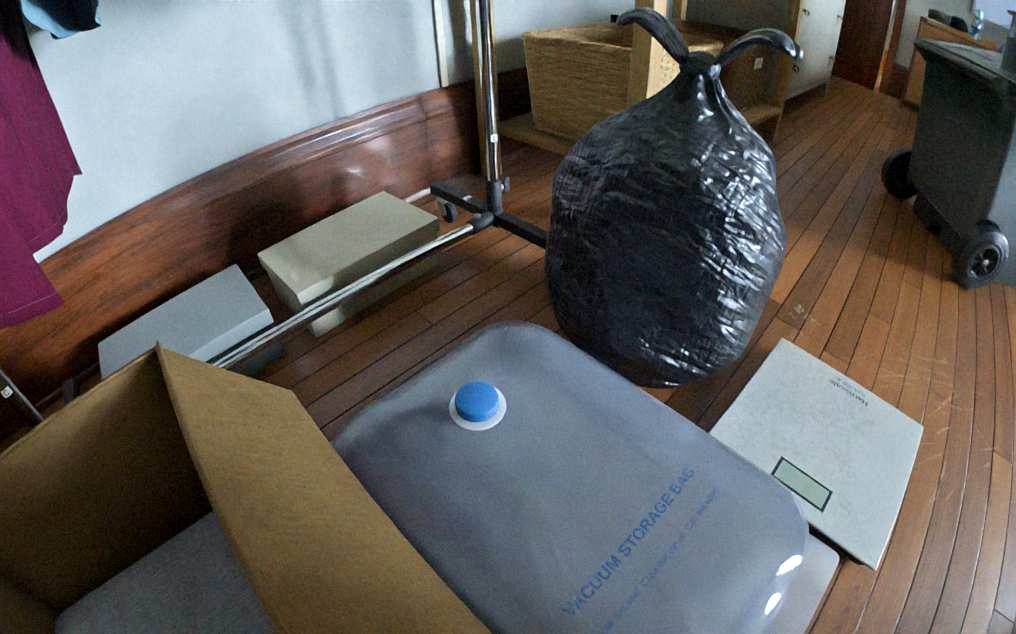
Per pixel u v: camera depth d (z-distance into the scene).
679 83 0.474
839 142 1.595
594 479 0.411
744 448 0.576
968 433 0.565
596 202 0.530
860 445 0.556
